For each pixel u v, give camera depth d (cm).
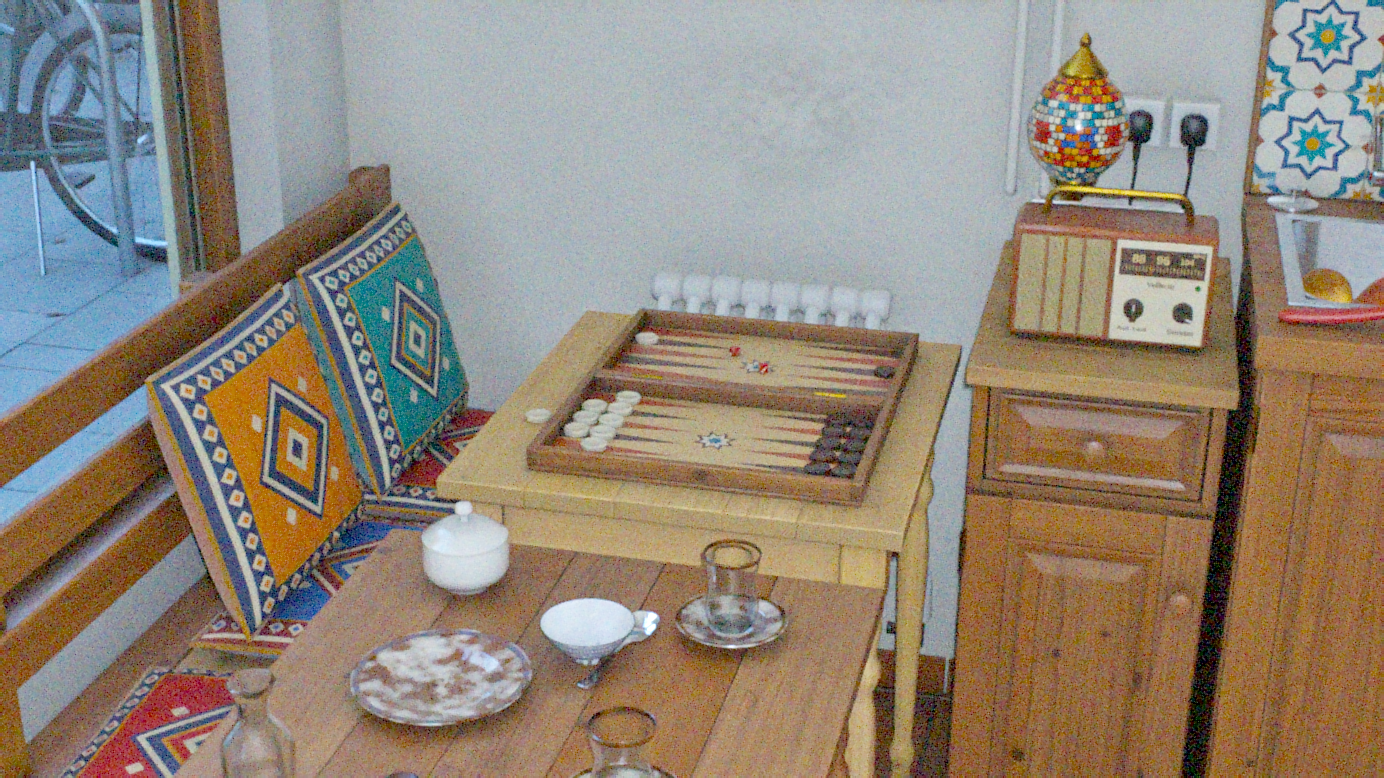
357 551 253.1
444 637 177.9
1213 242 224.4
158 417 223.9
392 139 293.0
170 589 252.3
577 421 227.1
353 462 258.0
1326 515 217.5
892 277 281.0
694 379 235.3
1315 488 217.0
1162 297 228.1
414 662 174.9
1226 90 258.4
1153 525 229.5
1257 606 223.6
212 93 264.2
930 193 274.6
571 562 195.3
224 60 267.4
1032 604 238.0
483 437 225.4
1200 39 256.7
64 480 212.2
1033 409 229.7
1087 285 230.0
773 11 270.1
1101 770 244.3
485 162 290.5
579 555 196.8
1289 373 211.9
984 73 265.9
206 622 246.7
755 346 252.6
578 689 171.8
